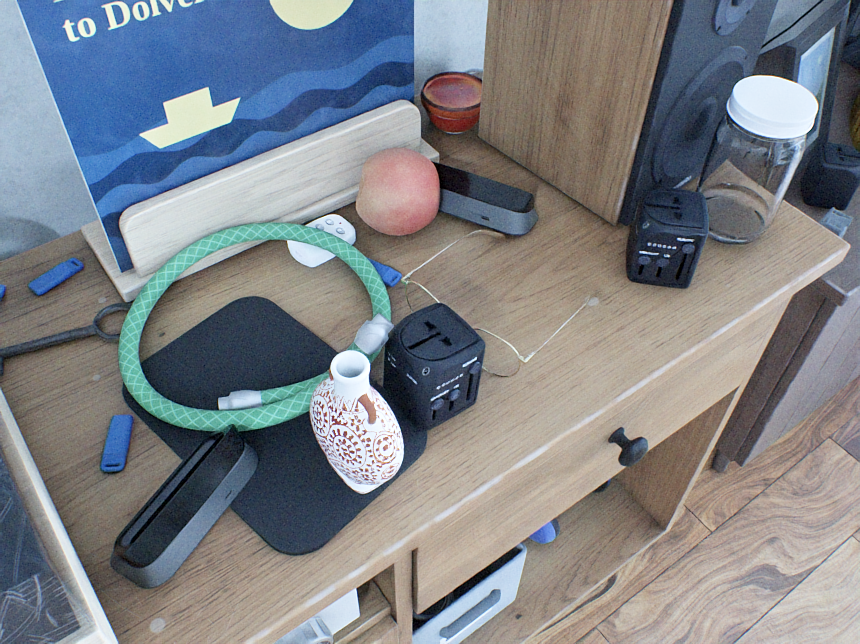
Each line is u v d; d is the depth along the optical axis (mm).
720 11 635
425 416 601
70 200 819
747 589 1326
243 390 613
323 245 719
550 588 1170
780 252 758
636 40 641
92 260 735
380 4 686
